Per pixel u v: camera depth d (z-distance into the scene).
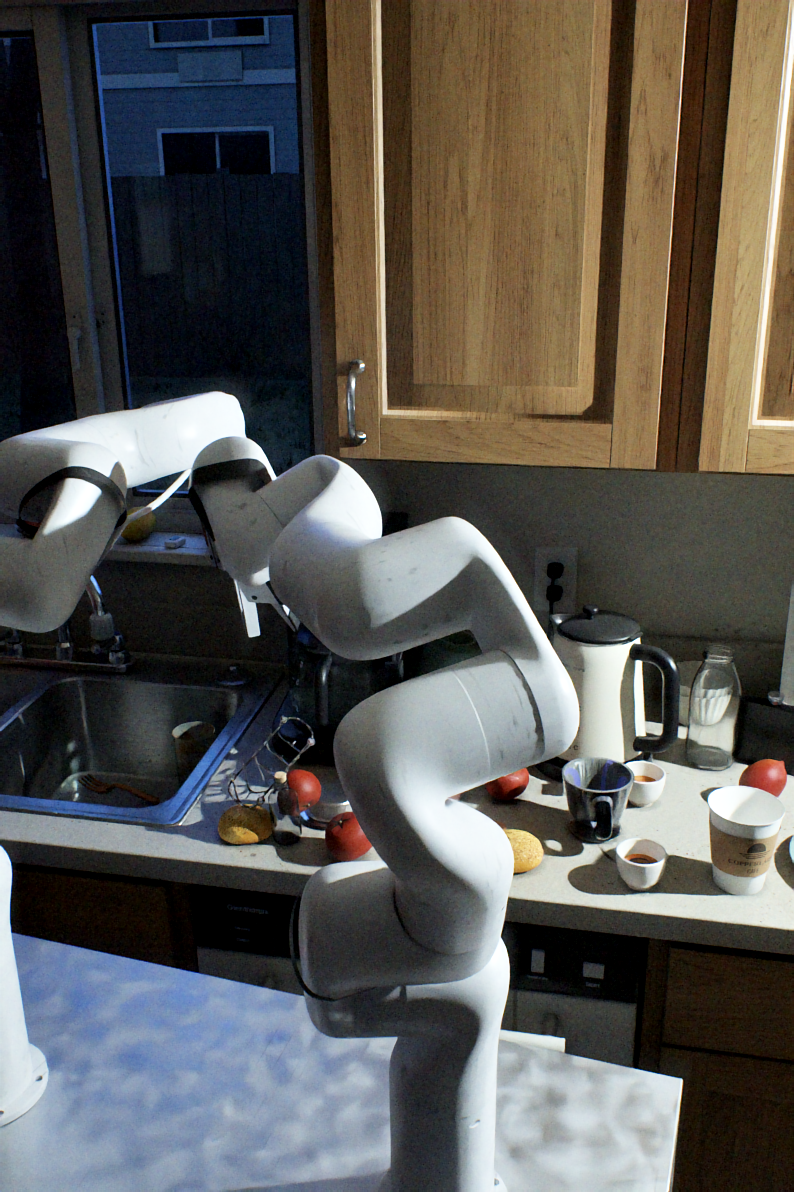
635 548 1.896
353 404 1.518
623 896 1.429
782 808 1.410
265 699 1.954
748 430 1.466
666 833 1.558
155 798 1.991
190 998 1.371
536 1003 1.517
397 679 1.867
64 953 1.452
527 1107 1.206
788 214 1.373
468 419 1.538
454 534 0.837
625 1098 1.215
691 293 1.441
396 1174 1.049
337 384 1.559
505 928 1.481
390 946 0.865
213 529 1.074
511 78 1.381
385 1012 0.950
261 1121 1.195
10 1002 1.187
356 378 1.550
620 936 1.448
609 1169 1.131
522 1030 1.537
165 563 2.060
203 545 2.079
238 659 2.106
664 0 1.317
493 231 1.447
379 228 1.476
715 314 1.424
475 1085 0.988
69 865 1.567
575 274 1.444
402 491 1.947
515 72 1.377
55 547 1.068
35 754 1.977
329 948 0.866
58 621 1.085
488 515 1.930
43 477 1.104
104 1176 1.134
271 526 1.048
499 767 0.785
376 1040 1.301
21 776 1.934
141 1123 1.195
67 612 1.091
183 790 1.681
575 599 1.945
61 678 2.049
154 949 1.616
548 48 1.361
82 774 2.096
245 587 1.242
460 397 1.534
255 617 1.479
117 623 2.134
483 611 0.832
